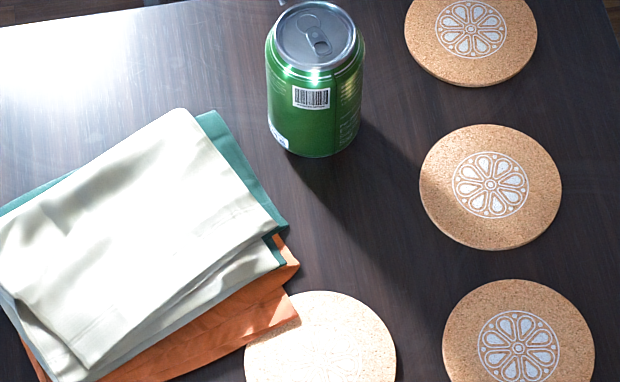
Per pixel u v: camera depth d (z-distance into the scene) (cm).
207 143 90.6
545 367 84.4
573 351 84.9
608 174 91.8
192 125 90.6
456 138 92.9
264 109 94.6
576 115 94.2
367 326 85.8
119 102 95.0
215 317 85.8
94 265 85.8
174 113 91.0
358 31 85.2
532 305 86.5
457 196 90.6
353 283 87.8
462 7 98.5
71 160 92.6
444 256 88.8
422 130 93.7
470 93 95.2
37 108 94.8
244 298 86.4
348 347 85.1
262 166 92.3
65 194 87.6
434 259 88.7
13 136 93.6
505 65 95.9
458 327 85.8
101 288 84.9
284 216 90.3
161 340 85.1
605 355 85.2
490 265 88.4
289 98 85.4
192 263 85.8
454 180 91.2
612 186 91.4
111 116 94.4
